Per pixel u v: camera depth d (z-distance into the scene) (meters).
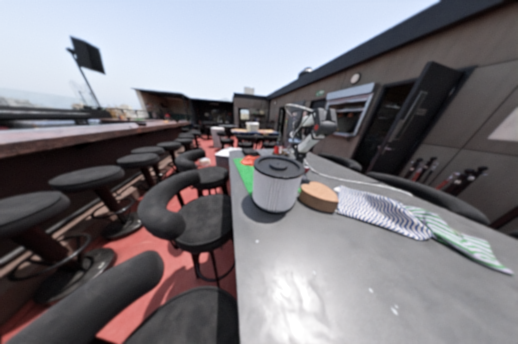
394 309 0.208
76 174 1.022
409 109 1.451
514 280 0.257
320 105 3.760
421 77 1.287
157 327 0.309
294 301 0.211
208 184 1.030
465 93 1.446
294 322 0.189
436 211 0.458
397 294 0.226
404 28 1.768
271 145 2.646
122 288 0.247
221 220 0.639
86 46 3.196
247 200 0.465
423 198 0.695
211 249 0.560
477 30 1.351
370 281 0.243
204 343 0.291
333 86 3.184
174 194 0.639
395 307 0.210
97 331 0.230
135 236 1.302
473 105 1.404
